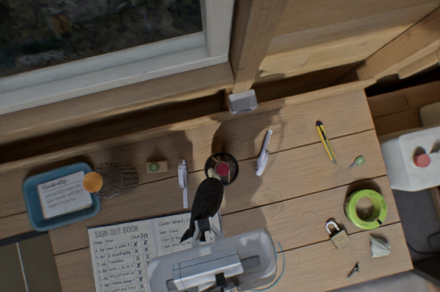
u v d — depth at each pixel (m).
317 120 0.887
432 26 0.643
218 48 0.491
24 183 0.831
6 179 0.861
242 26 0.379
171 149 0.874
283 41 0.608
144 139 0.865
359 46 0.772
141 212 0.859
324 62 0.850
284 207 0.865
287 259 0.853
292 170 0.874
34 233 0.845
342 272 0.852
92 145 0.802
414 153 0.974
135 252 0.838
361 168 0.877
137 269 0.834
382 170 0.877
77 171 0.858
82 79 0.523
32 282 0.836
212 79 0.566
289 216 0.863
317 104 0.891
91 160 0.869
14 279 0.836
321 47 0.705
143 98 0.561
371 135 0.885
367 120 0.889
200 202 0.548
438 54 0.704
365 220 0.854
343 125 0.886
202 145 0.876
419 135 0.982
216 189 0.603
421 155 0.944
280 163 0.875
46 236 0.846
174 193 0.864
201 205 0.528
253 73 0.550
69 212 0.852
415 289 1.722
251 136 0.880
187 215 0.846
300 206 0.866
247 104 0.672
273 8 0.318
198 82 0.565
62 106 0.558
